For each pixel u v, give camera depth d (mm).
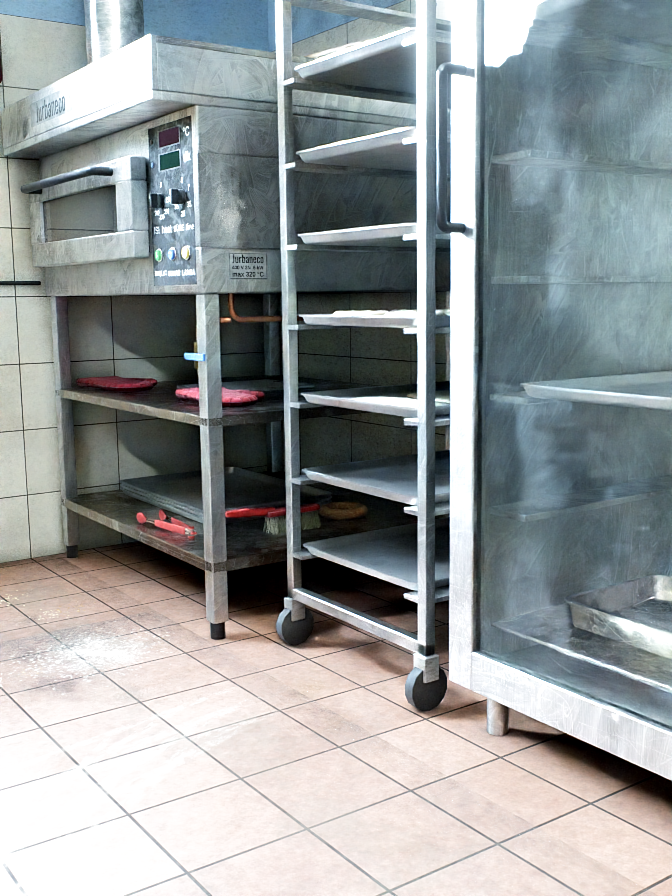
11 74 2938
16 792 1651
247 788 1655
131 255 2403
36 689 2086
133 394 2844
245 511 2546
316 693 2046
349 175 2417
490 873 1404
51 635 2419
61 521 3181
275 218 2315
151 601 2680
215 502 2322
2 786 1672
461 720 1908
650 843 1475
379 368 3078
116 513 2874
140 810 1588
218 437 2307
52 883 1393
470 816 1557
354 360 3179
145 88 2134
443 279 2622
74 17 3023
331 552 2276
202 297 2249
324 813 1572
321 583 2828
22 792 1651
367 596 2700
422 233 1819
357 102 2407
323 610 2208
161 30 3183
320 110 2350
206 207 2212
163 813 1578
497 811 1571
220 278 2252
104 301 3179
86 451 3202
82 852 1470
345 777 1688
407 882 1385
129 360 3249
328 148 2055
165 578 2898
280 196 2189
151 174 2374
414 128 1832
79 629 2461
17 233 3000
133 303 3235
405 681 2104
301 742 1823
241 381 3127
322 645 2327
